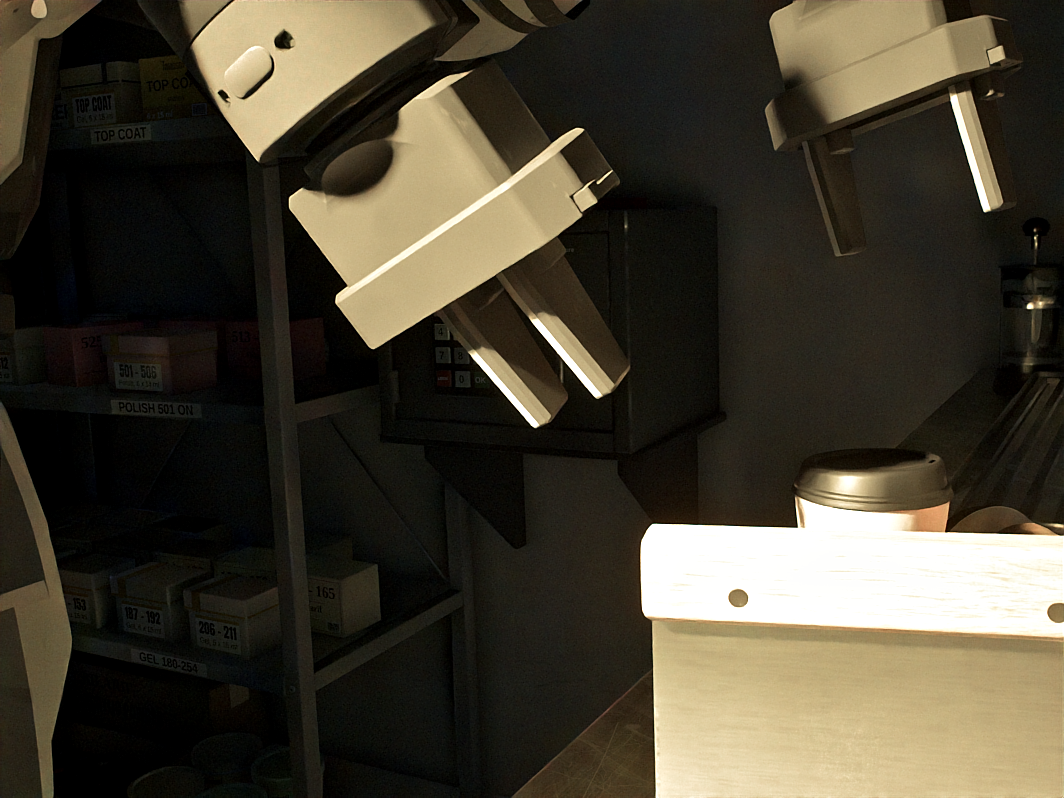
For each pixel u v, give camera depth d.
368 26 0.369
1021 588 0.337
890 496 0.465
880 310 1.560
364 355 1.992
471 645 1.952
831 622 0.352
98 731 2.186
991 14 1.439
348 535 2.072
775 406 1.652
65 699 2.476
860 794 0.367
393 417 1.584
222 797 1.817
